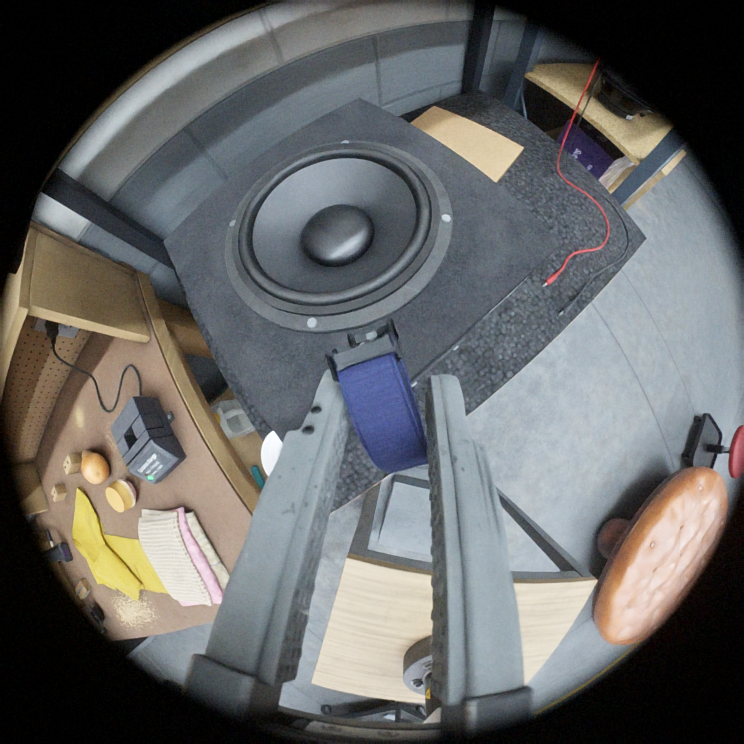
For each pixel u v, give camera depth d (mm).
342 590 333
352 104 234
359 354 87
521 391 1168
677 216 1158
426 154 218
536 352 406
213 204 232
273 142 420
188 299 466
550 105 700
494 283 201
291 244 237
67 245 244
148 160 274
